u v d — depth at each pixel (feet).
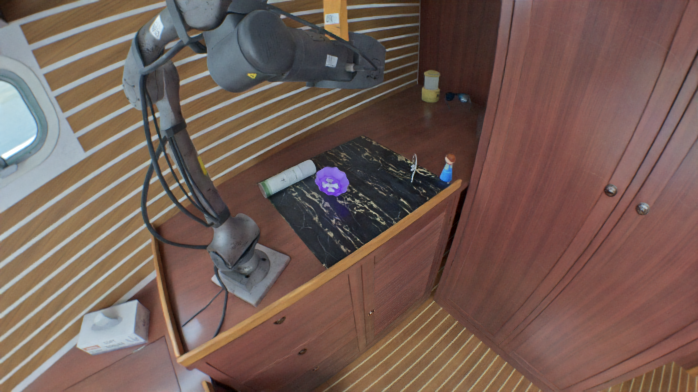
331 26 0.996
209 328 1.626
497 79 1.966
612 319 1.784
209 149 2.677
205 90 2.370
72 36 1.234
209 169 2.771
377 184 2.767
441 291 4.075
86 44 1.343
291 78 0.926
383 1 3.584
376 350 3.794
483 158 2.453
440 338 3.849
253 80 0.777
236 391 3.132
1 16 0.755
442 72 4.692
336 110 3.908
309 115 3.575
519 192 2.281
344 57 1.093
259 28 0.674
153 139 2.140
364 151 3.275
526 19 1.522
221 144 2.767
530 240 2.369
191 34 2.007
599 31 1.175
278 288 1.894
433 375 3.400
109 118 1.724
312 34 0.930
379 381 3.407
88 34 1.324
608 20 1.097
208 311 1.731
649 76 1.042
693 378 2.229
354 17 3.347
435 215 2.716
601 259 1.751
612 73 1.230
